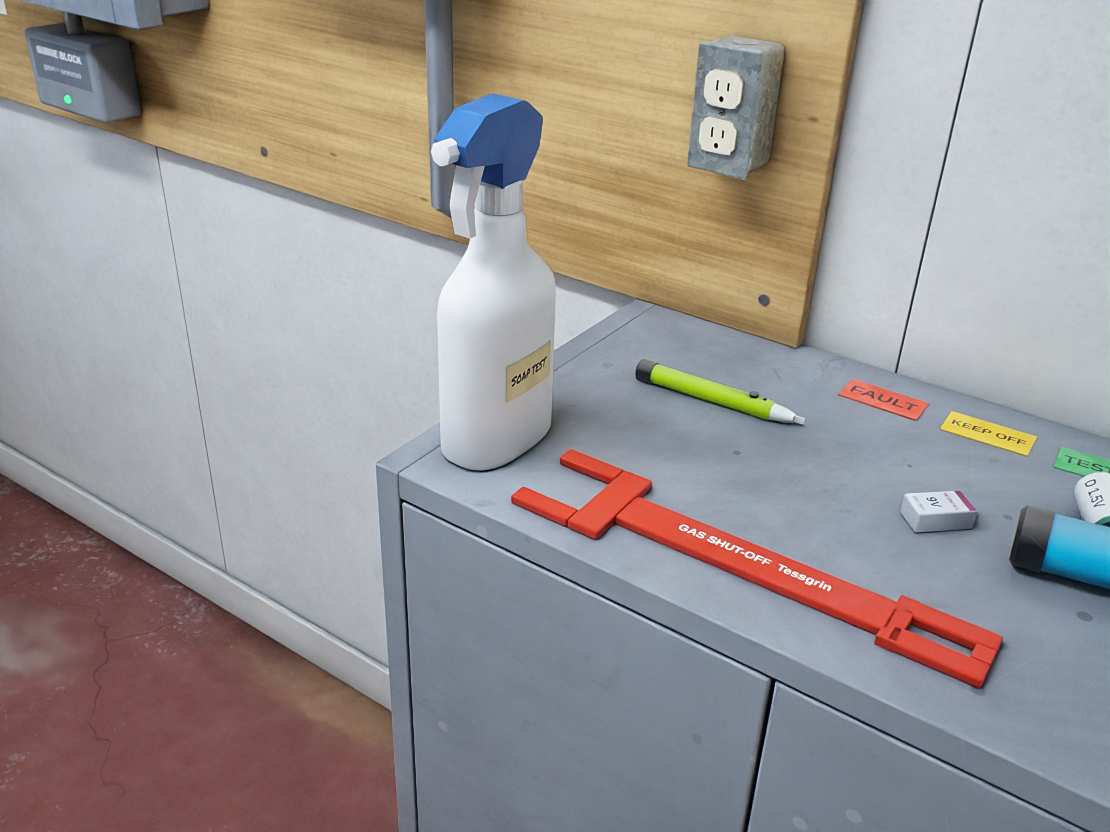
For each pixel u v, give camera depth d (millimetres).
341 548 1641
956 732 604
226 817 1550
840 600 686
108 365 1830
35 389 2031
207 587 1928
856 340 987
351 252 1346
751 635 666
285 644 1845
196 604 1936
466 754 913
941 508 761
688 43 942
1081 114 803
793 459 841
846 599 687
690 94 961
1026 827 601
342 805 1574
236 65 1299
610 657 750
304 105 1258
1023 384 913
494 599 801
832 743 661
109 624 1885
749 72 864
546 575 754
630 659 739
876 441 869
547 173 1091
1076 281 853
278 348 1522
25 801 1564
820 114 899
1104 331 857
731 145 895
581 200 1080
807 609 689
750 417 895
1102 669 652
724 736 715
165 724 1695
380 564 1597
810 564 729
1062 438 882
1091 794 571
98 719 1700
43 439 2103
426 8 1040
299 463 1612
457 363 765
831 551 742
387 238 1297
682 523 751
